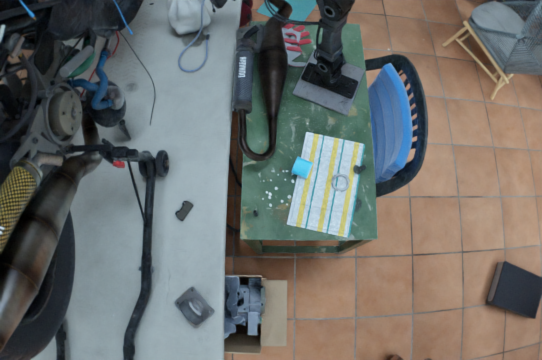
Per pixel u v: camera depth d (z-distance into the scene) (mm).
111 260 1009
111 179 1073
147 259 959
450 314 1672
